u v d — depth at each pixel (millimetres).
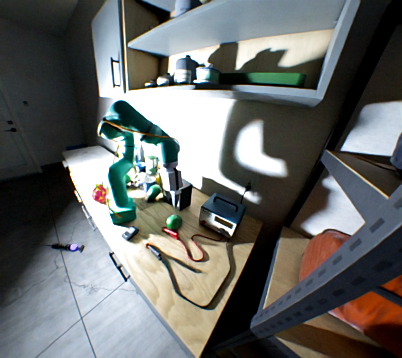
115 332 739
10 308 721
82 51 1541
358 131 364
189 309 340
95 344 672
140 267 433
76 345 651
